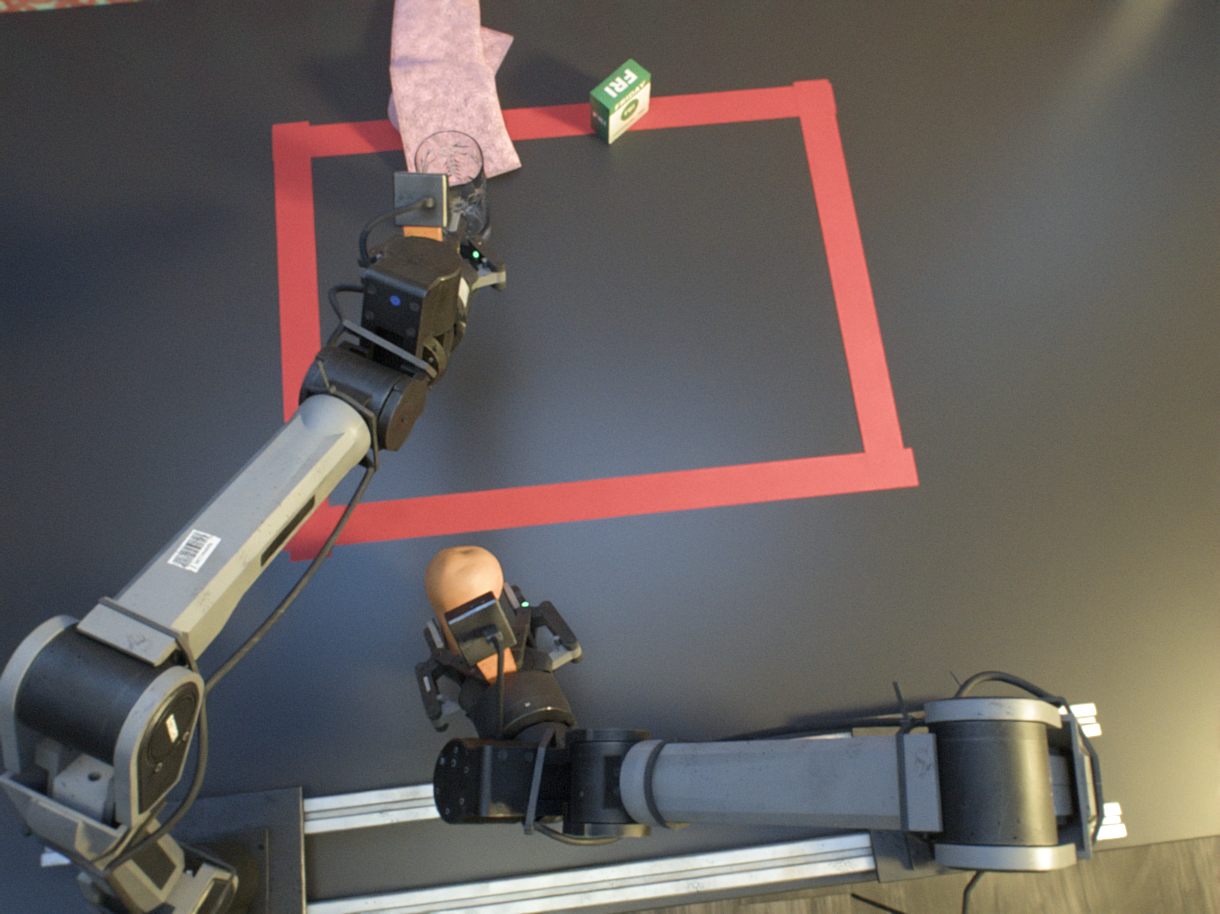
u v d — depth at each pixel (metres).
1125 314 1.105
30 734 0.574
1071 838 0.585
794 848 0.913
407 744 0.964
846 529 1.030
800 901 1.623
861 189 1.146
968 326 1.098
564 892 0.904
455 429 1.056
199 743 0.605
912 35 1.208
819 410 1.068
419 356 0.776
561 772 0.757
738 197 1.141
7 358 1.073
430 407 1.063
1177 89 1.190
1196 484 1.049
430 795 0.922
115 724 0.539
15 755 0.571
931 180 1.150
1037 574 1.019
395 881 0.929
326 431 0.705
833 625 1.002
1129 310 1.106
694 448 1.054
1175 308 1.107
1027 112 1.178
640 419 1.062
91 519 1.024
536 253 1.117
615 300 1.102
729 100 1.178
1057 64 1.198
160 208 1.127
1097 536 1.032
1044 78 1.192
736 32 1.206
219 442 1.049
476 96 1.116
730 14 1.213
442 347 0.811
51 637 0.556
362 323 0.767
